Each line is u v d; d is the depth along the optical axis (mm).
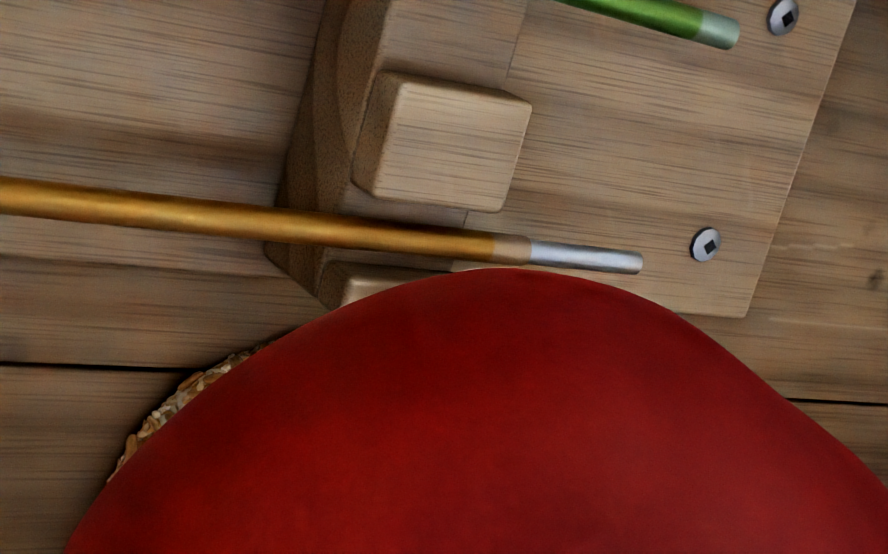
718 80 486
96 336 423
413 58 388
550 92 455
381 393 91
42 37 373
